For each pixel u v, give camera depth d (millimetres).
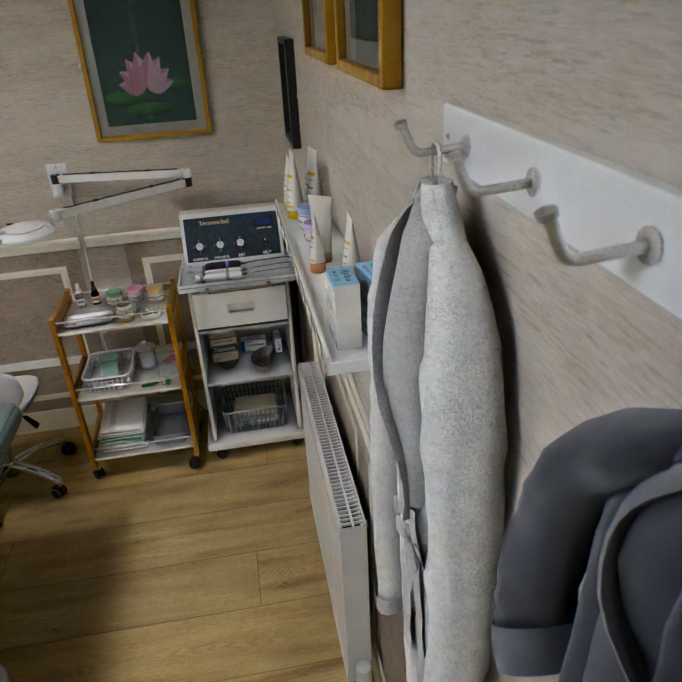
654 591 280
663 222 319
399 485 777
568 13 407
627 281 357
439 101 678
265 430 2829
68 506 2589
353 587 1538
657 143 339
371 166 1053
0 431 1896
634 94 352
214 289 2406
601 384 428
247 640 1999
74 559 2332
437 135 699
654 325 362
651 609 287
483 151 538
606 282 406
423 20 694
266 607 2107
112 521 2501
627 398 399
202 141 2578
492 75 536
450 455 566
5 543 2418
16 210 2573
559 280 468
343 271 973
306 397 1928
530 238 506
